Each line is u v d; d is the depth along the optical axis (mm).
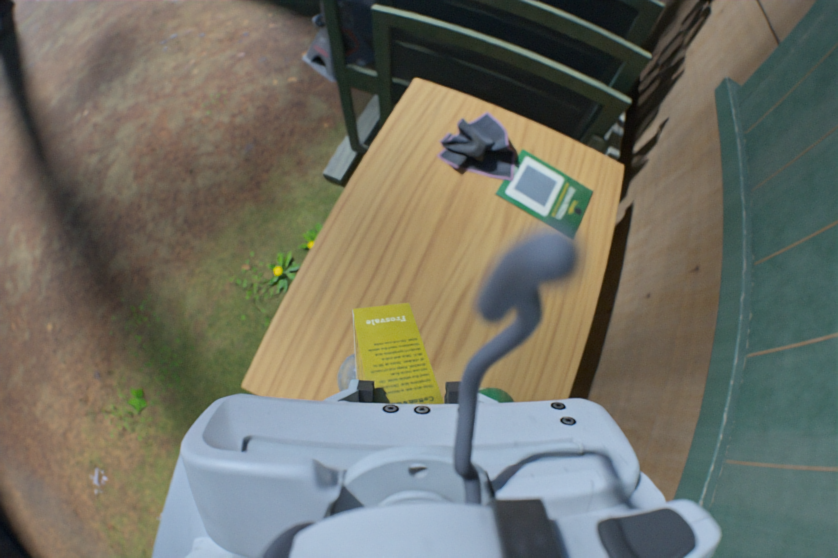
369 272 653
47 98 1803
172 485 500
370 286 646
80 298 1391
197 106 1740
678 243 560
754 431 217
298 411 167
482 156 716
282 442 144
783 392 202
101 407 1252
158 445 1233
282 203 1574
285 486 110
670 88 751
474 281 657
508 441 148
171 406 1288
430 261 664
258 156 1645
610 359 656
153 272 1452
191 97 1761
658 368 490
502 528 70
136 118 1717
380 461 118
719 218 450
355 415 167
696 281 464
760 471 190
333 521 78
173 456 1226
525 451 144
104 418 1239
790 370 203
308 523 89
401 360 253
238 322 1411
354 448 145
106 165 1617
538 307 74
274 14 1998
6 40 2152
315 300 634
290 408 169
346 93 1246
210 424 139
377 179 709
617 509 115
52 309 1361
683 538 67
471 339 626
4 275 1387
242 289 1452
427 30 779
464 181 717
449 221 689
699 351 403
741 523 180
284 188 1597
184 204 1557
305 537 77
